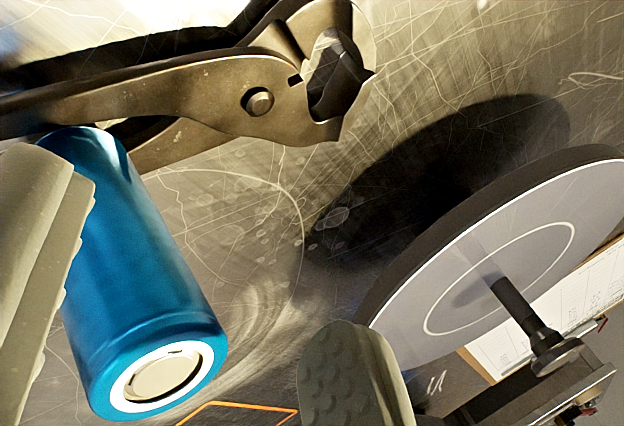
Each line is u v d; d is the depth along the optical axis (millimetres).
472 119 217
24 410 224
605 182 224
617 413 3266
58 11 112
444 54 179
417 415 597
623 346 3374
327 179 202
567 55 215
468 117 215
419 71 180
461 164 241
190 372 100
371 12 151
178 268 101
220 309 238
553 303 530
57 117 117
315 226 223
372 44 141
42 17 111
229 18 132
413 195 242
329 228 229
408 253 206
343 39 149
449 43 176
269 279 238
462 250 206
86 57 122
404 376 485
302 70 155
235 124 144
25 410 225
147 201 115
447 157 231
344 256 255
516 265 253
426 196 248
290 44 136
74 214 60
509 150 252
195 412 314
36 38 114
